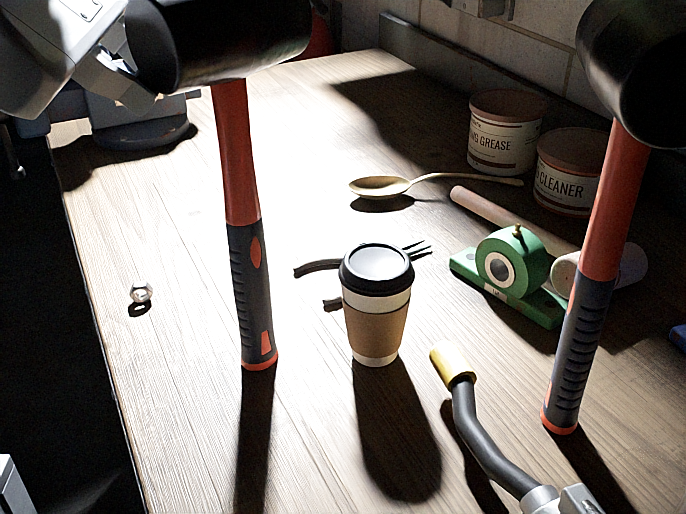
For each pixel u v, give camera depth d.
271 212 0.832
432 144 0.991
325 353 0.619
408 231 0.792
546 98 0.963
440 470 0.510
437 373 0.558
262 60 0.436
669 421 0.547
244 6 0.410
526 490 0.449
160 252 0.761
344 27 1.552
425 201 0.851
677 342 0.617
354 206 0.842
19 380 1.811
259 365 0.596
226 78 0.429
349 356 0.615
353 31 1.516
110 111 0.967
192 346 0.629
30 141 2.902
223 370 0.602
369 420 0.551
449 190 0.874
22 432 1.661
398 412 0.558
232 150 0.476
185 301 0.686
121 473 1.556
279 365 0.606
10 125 2.830
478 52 1.115
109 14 0.415
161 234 0.793
